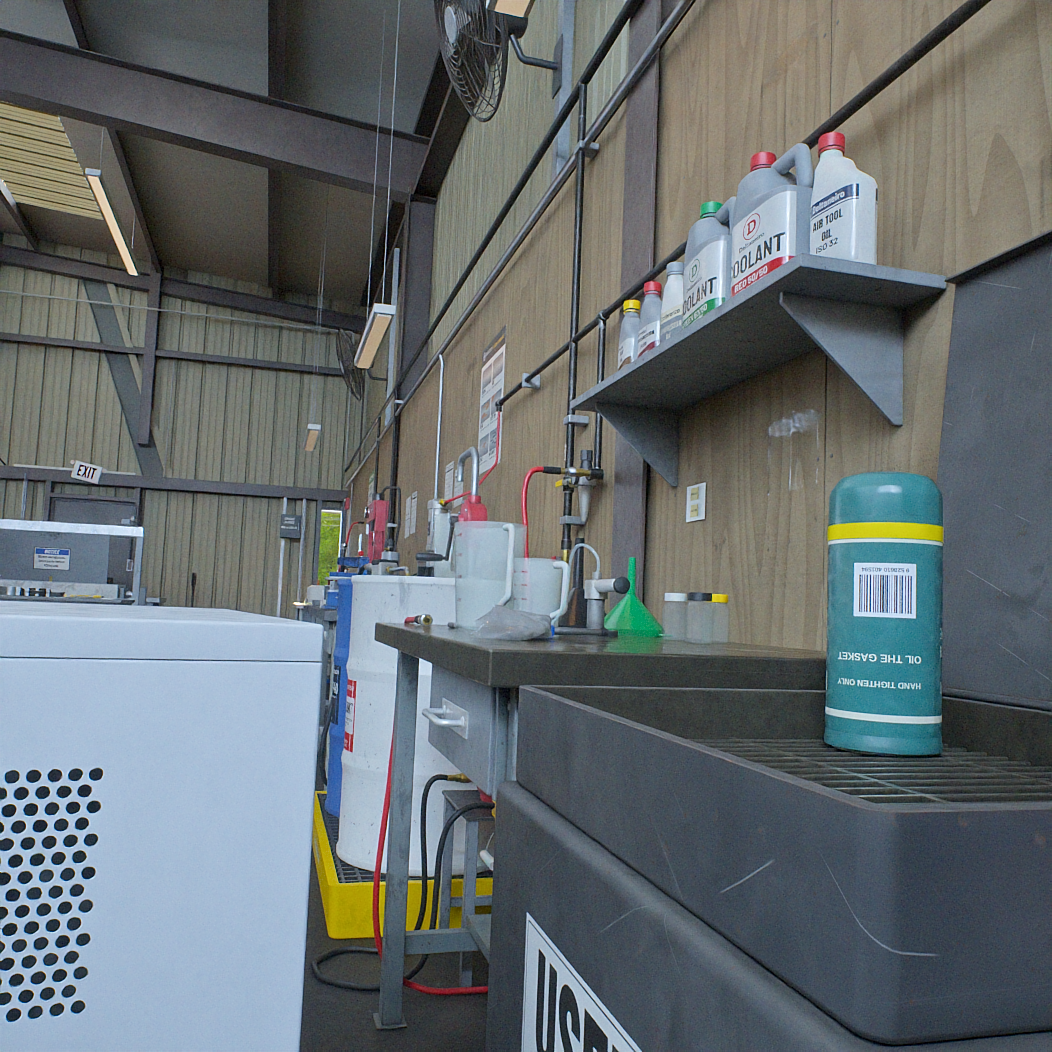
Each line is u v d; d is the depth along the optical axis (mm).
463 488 4630
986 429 1111
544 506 3223
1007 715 985
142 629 611
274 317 12027
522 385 3367
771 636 1723
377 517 5356
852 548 982
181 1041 607
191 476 11618
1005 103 1235
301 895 644
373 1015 2107
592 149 2880
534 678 1086
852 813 427
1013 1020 424
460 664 1227
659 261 2357
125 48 7051
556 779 852
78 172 9325
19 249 11144
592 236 2894
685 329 1605
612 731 724
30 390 11188
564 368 3095
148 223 10430
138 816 604
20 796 1114
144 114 6935
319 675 658
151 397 11327
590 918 703
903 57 1354
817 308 1371
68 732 591
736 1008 488
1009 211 1216
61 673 591
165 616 701
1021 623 1010
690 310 1754
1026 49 1205
